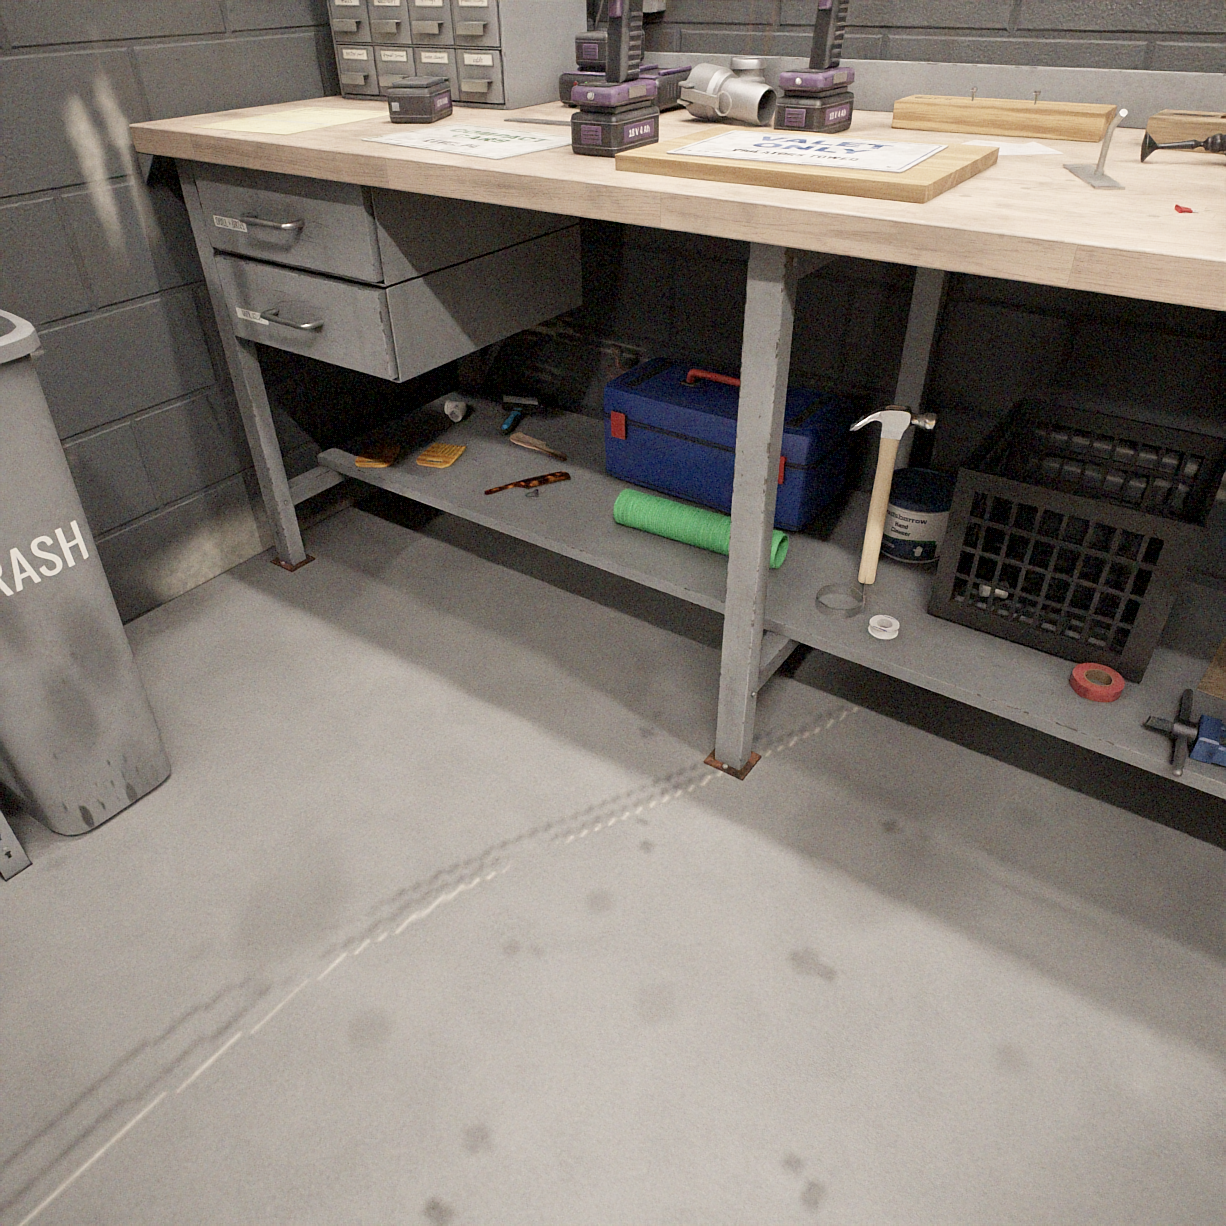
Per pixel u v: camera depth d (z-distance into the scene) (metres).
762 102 1.472
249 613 1.952
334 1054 1.158
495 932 1.300
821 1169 1.039
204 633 1.896
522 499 1.918
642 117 1.264
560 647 1.839
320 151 1.362
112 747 1.430
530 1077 1.130
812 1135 1.069
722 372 1.924
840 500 1.894
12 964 1.270
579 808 1.488
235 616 1.944
